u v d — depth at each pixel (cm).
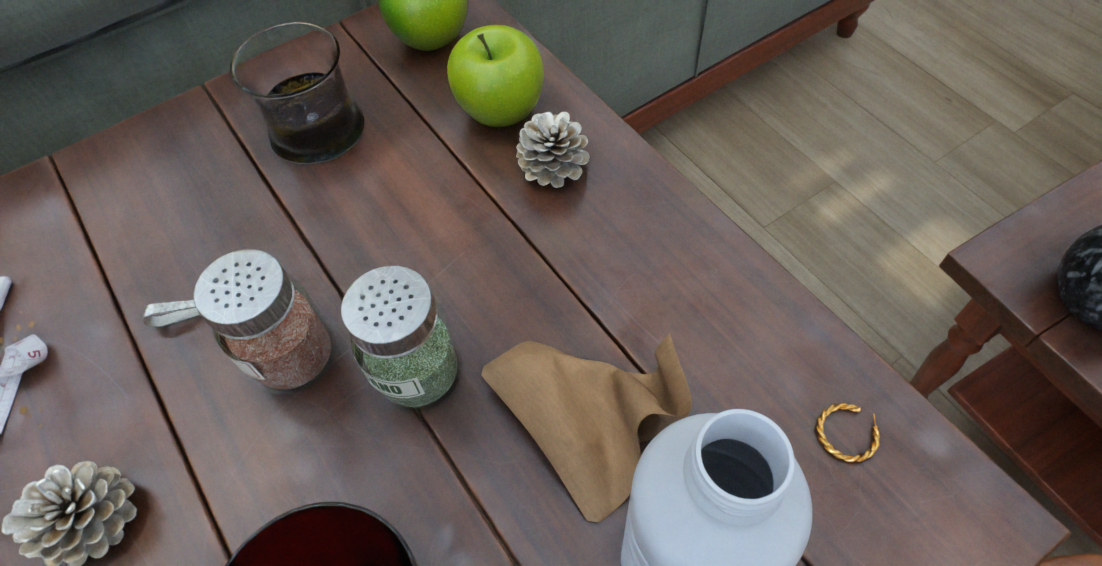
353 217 59.1
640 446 48.1
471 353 52.1
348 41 70.5
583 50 119.5
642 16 122.5
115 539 45.7
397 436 49.1
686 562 29.3
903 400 49.1
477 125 64.0
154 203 60.7
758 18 143.3
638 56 129.0
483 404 50.0
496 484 47.1
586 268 55.6
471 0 73.1
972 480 46.1
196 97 67.2
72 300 55.9
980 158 155.3
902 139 158.9
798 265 142.8
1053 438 107.7
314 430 49.6
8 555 46.1
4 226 60.0
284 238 58.2
